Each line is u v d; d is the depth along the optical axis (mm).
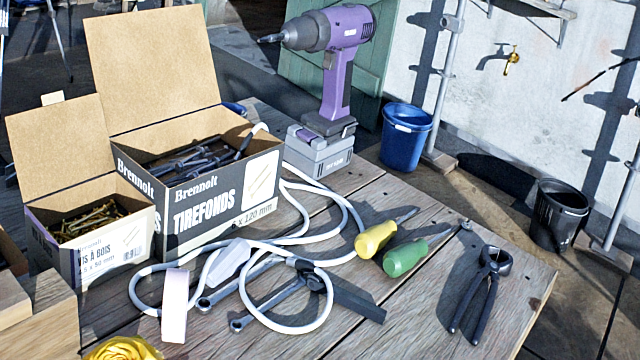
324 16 859
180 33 838
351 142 1025
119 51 750
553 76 2930
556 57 2897
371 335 678
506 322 747
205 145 878
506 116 3152
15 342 458
